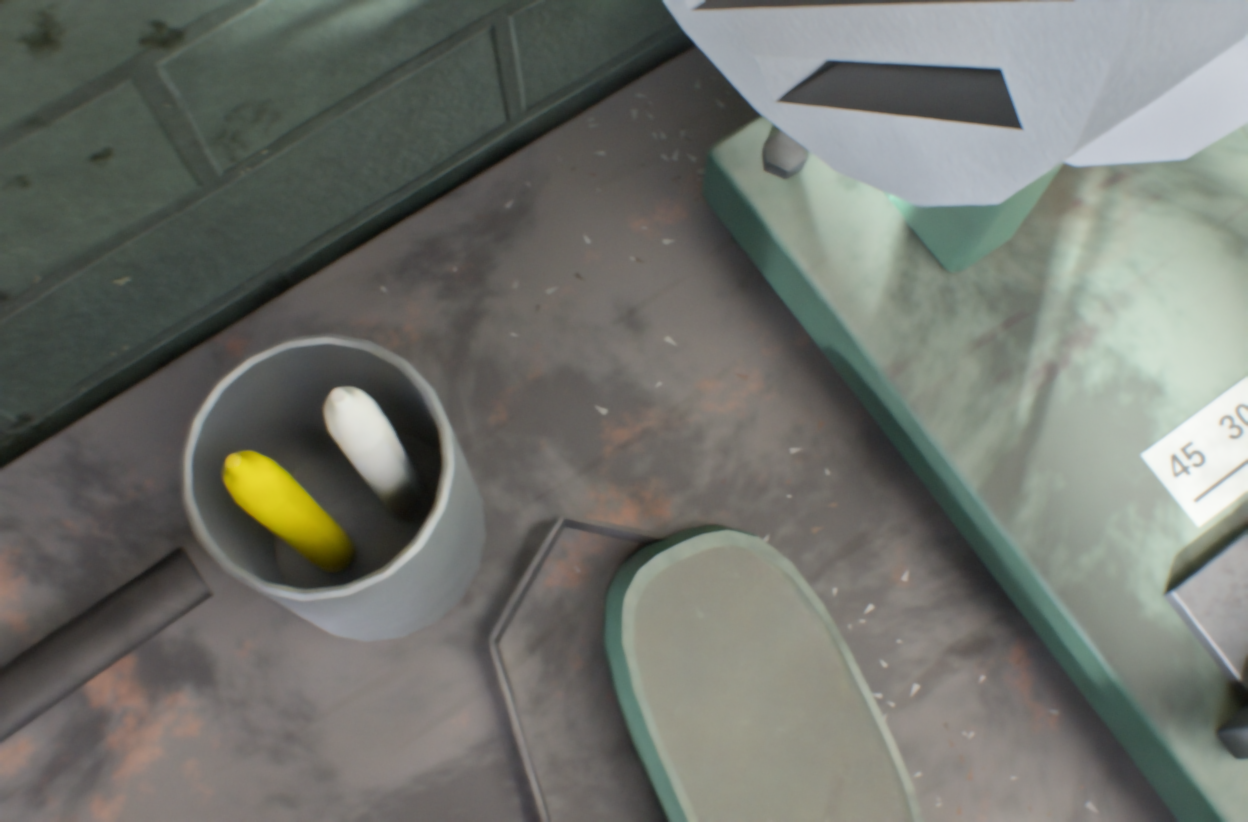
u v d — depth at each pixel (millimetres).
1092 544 422
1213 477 428
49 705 445
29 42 322
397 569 367
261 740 450
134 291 451
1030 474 428
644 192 509
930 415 433
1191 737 405
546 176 511
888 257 449
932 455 439
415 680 457
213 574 466
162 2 339
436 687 456
